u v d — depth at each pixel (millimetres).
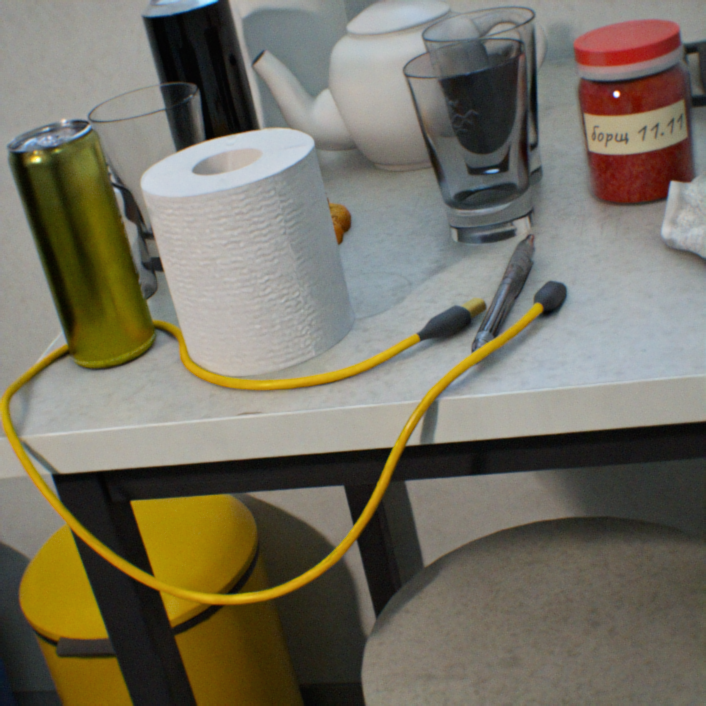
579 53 792
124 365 762
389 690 917
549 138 962
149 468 737
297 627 1506
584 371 638
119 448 697
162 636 805
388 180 954
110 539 760
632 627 921
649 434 665
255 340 703
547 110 1023
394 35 920
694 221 737
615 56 773
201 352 722
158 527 1297
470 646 941
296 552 1456
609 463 677
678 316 668
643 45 768
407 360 690
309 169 695
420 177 945
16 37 1240
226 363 715
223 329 704
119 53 1227
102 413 711
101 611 788
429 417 651
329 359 711
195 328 716
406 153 946
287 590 695
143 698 815
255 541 1298
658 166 798
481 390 644
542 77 1108
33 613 1256
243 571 1263
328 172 1001
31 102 1268
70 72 1245
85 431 697
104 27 1218
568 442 676
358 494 1330
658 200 812
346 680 1529
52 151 705
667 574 965
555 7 1129
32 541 1526
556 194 858
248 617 1278
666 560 980
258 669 1298
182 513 1316
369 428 661
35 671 1624
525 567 1010
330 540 1439
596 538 1023
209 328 708
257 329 701
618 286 715
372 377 681
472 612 975
